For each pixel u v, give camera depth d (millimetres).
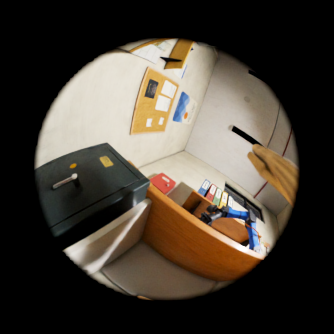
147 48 282
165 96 865
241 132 1378
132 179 338
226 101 1345
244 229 582
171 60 475
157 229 312
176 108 1172
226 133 1628
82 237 164
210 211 592
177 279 319
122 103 597
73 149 460
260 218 1085
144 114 832
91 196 222
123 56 260
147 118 895
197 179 1470
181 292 211
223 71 985
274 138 937
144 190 361
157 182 1053
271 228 771
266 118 921
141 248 487
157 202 243
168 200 235
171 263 433
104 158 382
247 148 1443
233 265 149
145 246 508
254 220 381
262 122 1026
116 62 276
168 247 336
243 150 1513
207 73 1068
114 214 271
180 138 1818
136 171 380
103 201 228
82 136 483
